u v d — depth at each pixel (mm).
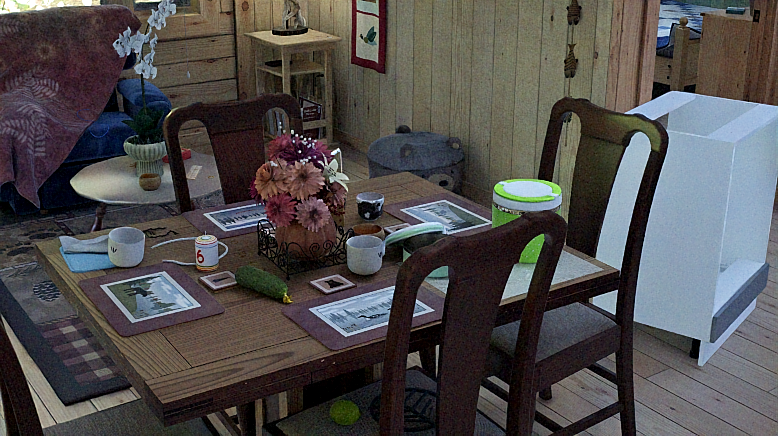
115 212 4859
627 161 3391
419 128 5395
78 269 2297
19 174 4585
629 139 2696
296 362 1890
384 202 2765
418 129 5405
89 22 5075
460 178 4956
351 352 1945
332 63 6024
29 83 4903
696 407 3178
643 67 4266
